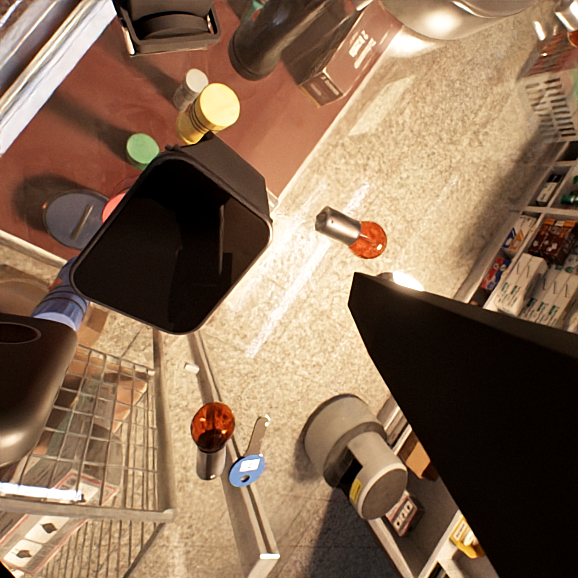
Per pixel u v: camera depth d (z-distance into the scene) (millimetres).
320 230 164
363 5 389
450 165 1537
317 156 1175
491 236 1865
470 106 1499
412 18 161
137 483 1162
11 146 446
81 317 233
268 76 592
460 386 52
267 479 1484
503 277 1660
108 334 981
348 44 542
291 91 621
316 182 1202
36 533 360
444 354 55
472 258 1828
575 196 1669
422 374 59
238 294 1164
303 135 658
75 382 529
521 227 1746
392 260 1510
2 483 491
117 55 477
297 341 1357
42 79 444
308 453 1476
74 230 461
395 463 1272
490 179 1719
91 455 399
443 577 1222
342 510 1850
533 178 1890
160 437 444
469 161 1597
